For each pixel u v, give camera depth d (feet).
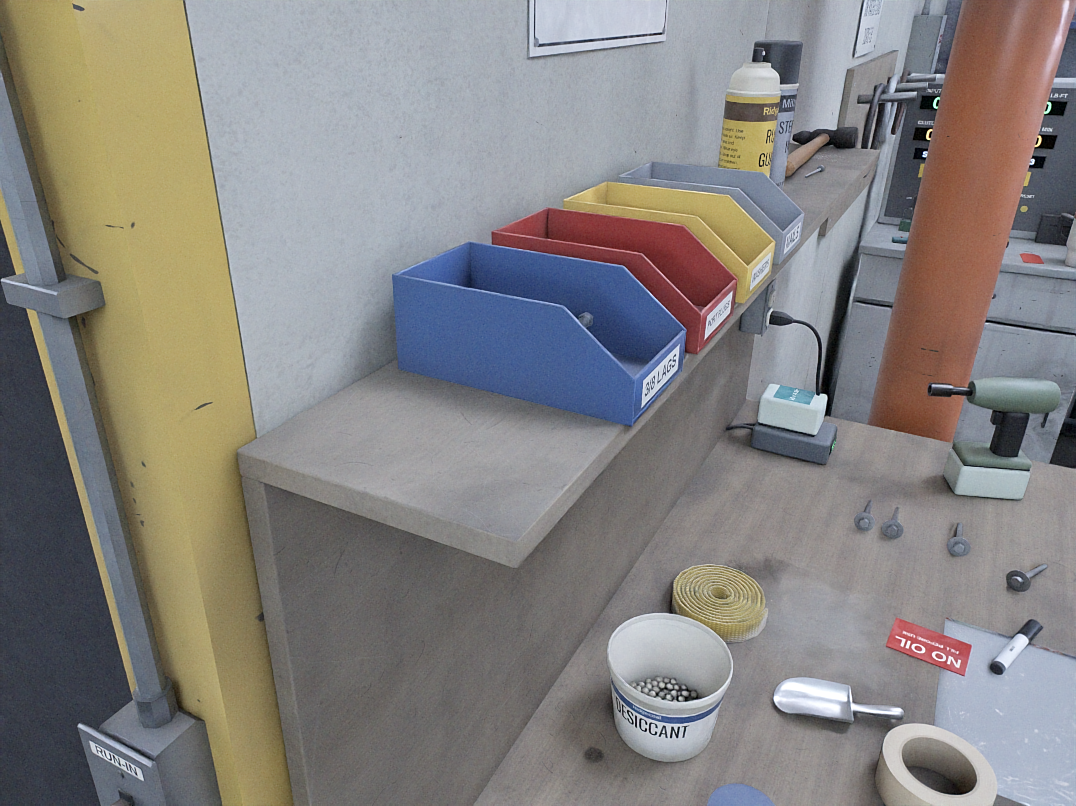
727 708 3.494
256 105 1.552
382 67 1.842
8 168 1.330
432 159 2.082
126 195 1.356
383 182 1.929
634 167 3.321
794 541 4.569
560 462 1.646
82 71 1.265
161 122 1.385
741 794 2.885
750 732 3.385
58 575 2.835
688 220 2.499
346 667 2.103
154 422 1.539
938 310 6.143
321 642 1.982
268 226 1.641
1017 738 3.394
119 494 1.637
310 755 2.047
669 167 3.275
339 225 1.825
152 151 1.381
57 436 2.486
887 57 8.995
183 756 1.865
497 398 1.904
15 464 2.671
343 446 1.693
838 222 9.005
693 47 3.635
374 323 2.013
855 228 10.522
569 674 3.651
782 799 3.111
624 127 3.140
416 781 2.600
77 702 3.164
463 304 1.870
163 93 1.377
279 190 1.647
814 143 4.782
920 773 3.230
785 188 4.043
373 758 2.327
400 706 2.401
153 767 1.756
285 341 1.752
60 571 2.817
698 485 5.077
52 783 3.600
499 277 2.198
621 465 3.781
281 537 1.768
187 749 1.871
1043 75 5.428
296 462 1.633
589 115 2.843
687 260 2.418
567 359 1.795
